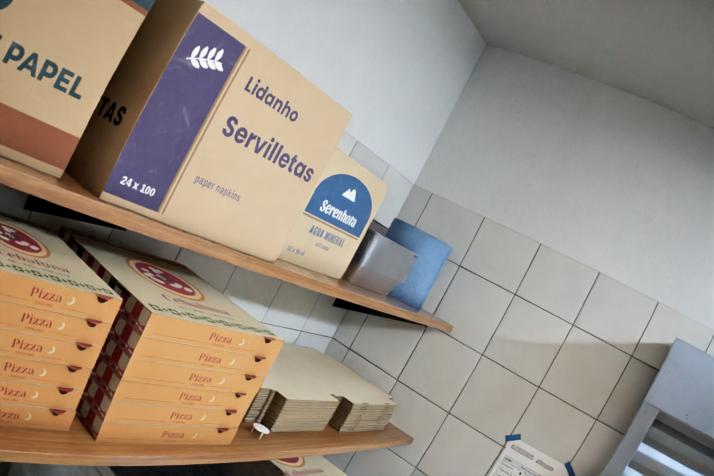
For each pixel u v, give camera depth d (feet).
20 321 2.351
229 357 3.412
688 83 4.699
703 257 4.983
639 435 4.665
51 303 2.450
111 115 2.670
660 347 5.017
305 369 5.360
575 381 5.359
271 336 3.654
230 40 2.735
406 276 5.517
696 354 4.348
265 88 3.019
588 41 5.184
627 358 5.159
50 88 2.262
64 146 2.436
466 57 6.468
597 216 5.622
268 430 4.152
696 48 4.073
